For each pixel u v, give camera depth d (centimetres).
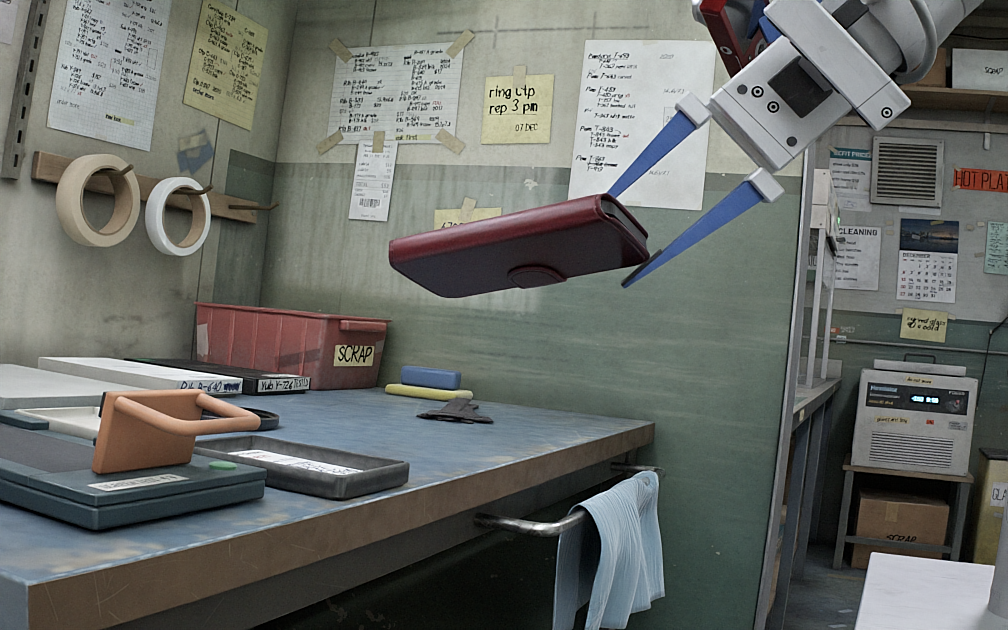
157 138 106.3
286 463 51.5
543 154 113.6
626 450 94.6
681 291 106.4
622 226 51.4
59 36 90.4
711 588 102.8
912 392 349.9
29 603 26.8
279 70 126.9
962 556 382.5
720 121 54.7
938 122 396.9
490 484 61.7
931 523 349.3
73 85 93.0
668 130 54.5
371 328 111.0
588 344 110.1
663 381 106.5
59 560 29.7
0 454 40.5
